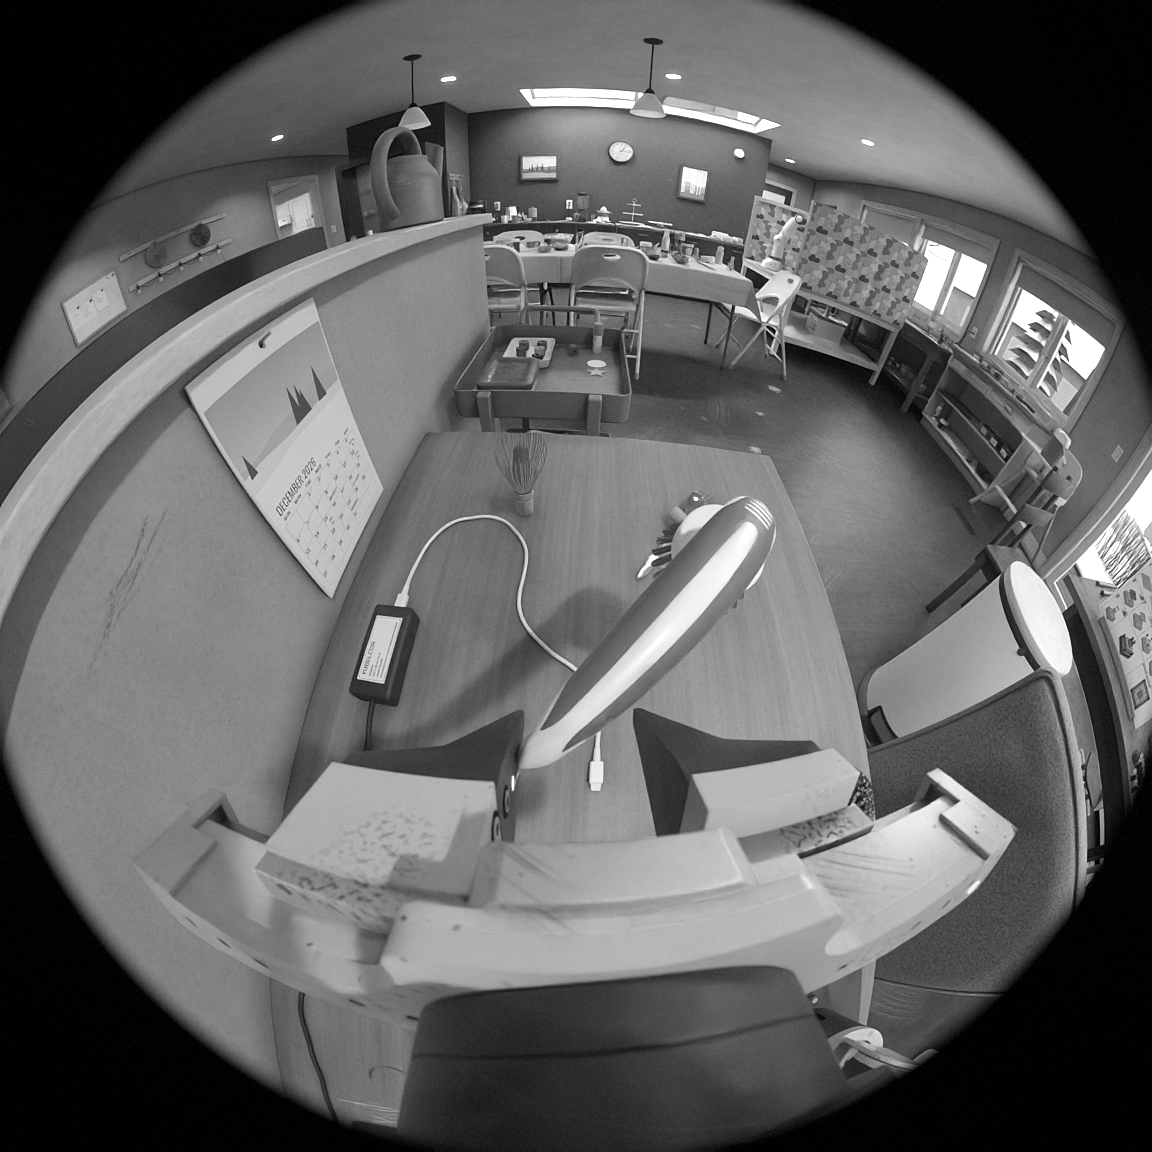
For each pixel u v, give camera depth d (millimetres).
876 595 1310
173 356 118
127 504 117
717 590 114
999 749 222
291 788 261
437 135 1991
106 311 855
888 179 1743
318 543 324
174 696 153
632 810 280
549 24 565
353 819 50
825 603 411
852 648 1164
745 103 1375
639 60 984
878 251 1755
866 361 2657
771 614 400
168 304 246
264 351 207
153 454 132
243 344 183
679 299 3823
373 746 299
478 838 51
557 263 1860
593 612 397
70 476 66
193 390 150
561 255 1849
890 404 2630
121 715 104
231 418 192
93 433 76
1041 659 401
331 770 62
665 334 2887
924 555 1470
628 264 1746
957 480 1990
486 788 64
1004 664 504
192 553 177
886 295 2046
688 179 2818
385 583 408
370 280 331
